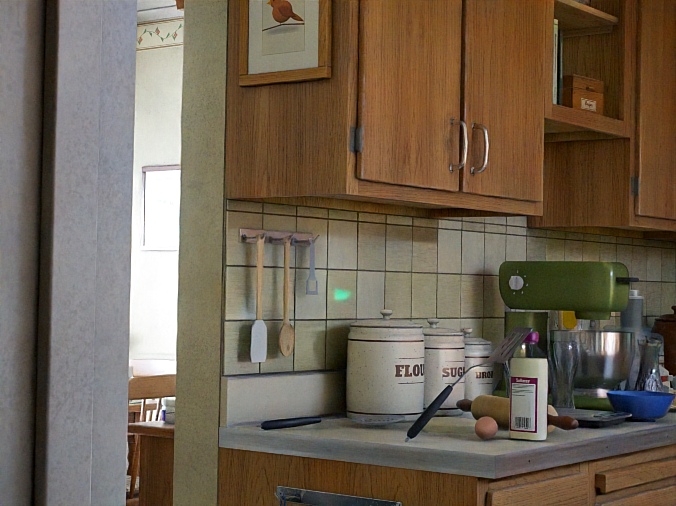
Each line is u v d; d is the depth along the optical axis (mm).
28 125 745
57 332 747
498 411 2808
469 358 3173
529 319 3363
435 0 2756
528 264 3352
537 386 2556
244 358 2762
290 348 2830
